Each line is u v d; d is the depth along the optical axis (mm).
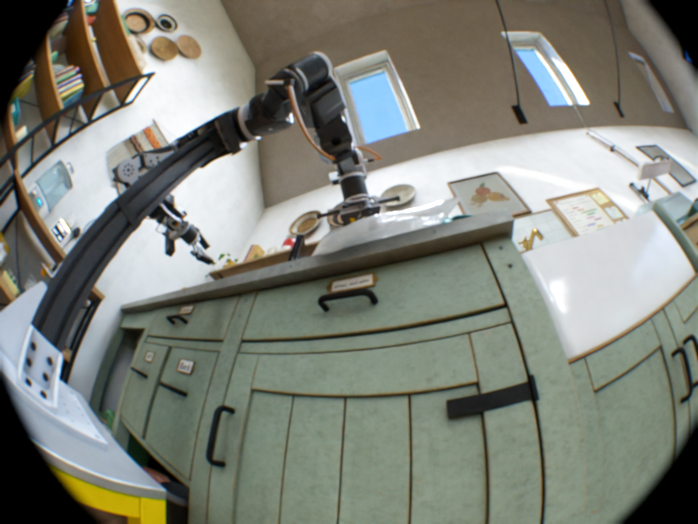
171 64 1180
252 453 227
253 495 172
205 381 340
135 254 976
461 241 359
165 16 867
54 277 99
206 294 521
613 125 1276
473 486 132
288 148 2366
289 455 218
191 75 1449
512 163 1433
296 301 414
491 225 332
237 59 2167
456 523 103
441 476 155
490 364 222
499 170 1428
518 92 1655
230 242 1852
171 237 555
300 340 361
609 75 1151
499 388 198
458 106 1852
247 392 302
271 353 355
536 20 1414
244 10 1854
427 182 1629
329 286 407
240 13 1878
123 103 764
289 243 1420
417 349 274
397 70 2009
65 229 402
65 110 265
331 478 185
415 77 1959
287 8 1941
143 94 974
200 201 1585
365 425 229
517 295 266
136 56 624
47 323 75
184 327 487
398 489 157
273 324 392
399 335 304
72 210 550
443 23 1821
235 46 2109
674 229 188
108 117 719
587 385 181
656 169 486
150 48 892
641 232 264
